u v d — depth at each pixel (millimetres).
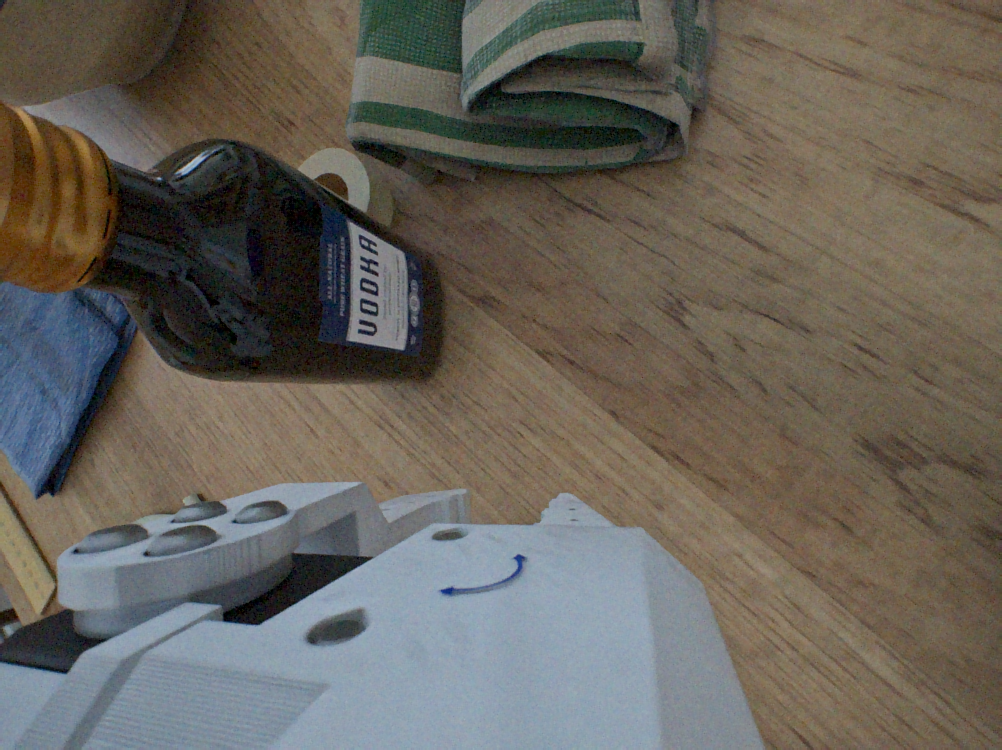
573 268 173
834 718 138
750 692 147
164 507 252
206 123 250
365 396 205
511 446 179
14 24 180
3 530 305
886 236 138
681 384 157
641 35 125
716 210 155
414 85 164
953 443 131
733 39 155
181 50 260
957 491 130
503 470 180
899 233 137
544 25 126
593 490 167
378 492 201
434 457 192
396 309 153
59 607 284
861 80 141
